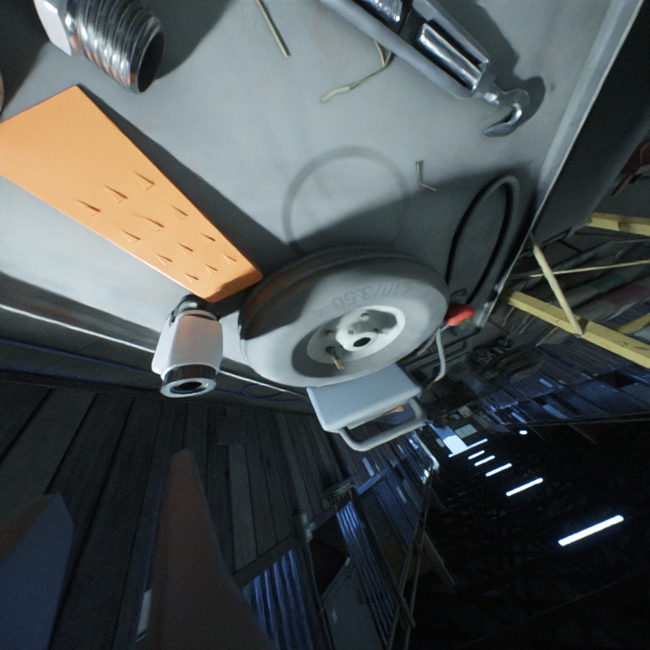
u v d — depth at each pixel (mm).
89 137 104
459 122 161
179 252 151
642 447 6822
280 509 1501
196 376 126
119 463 931
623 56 283
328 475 2284
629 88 321
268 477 1609
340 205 178
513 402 8170
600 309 1134
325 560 1628
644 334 365
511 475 8173
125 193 122
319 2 99
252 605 1323
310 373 251
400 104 140
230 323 238
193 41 96
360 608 1467
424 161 174
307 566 1372
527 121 178
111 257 149
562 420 6250
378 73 125
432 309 227
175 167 125
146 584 798
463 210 230
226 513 1197
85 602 647
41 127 98
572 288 1241
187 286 170
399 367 412
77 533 721
